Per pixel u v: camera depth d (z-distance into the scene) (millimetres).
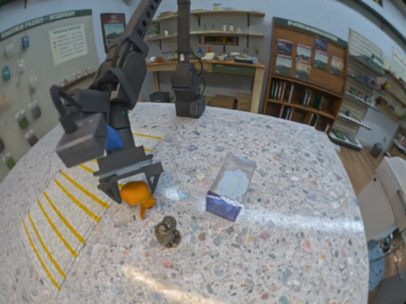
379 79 778
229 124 495
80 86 1389
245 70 1376
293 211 238
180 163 358
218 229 230
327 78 1232
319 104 1500
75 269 143
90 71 1403
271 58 1436
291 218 228
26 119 722
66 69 1087
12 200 205
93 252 180
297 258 166
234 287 150
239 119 523
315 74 1290
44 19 423
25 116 703
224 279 162
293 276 144
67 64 1070
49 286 85
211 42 1723
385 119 1021
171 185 307
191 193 291
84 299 103
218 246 206
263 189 287
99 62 1559
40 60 687
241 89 2078
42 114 961
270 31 1338
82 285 123
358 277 79
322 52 1101
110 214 248
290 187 283
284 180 300
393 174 254
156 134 456
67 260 148
